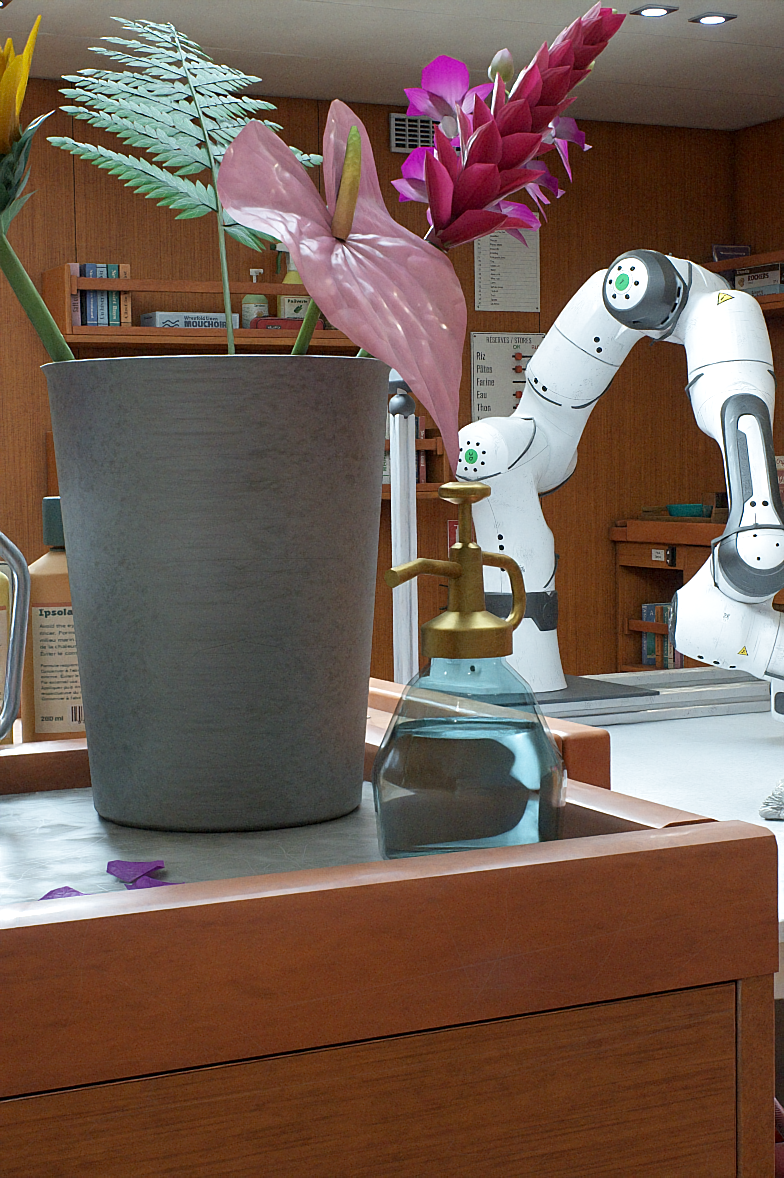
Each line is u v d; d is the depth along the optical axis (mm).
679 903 724
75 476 876
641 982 718
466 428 2638
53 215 4803
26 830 883
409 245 858
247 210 799
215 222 4992
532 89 872
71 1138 624
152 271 4924
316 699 876
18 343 4781
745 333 2440
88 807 940
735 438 2364
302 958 656
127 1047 630
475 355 5342
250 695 861
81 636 894
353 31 4304
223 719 860
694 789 2148
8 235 4756
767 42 4484
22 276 863
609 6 4104
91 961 623
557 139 992
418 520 5299
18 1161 616
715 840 734
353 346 4974
